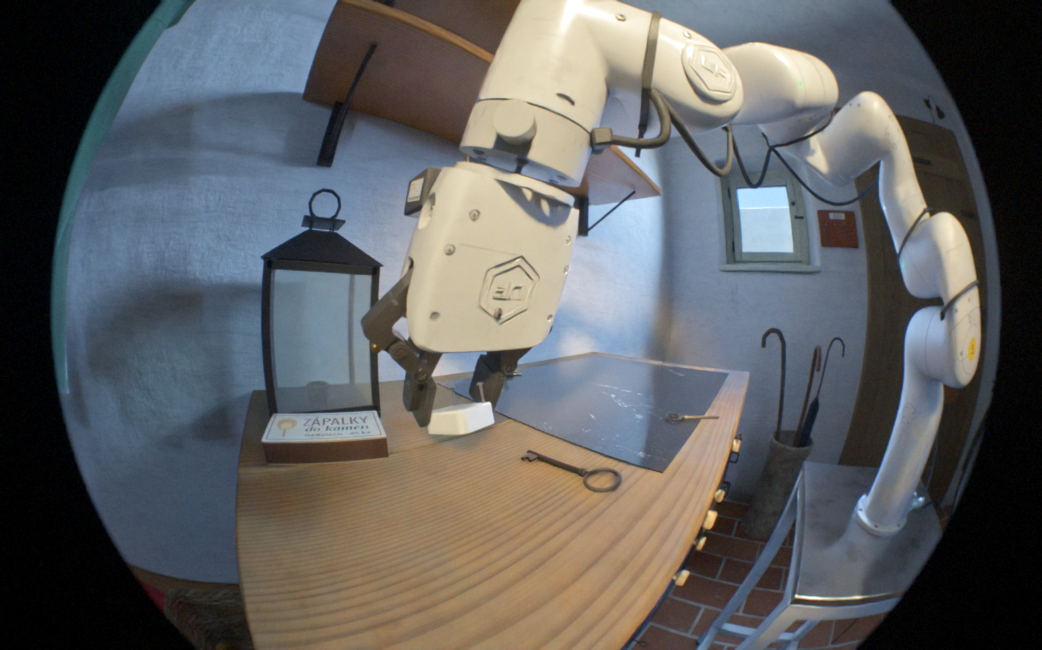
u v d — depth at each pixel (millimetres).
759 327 1104
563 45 110
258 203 283
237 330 274
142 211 127
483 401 212
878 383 587
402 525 137
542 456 238
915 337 128
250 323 289
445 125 443
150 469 110
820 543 148
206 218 223
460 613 80
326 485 155
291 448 166
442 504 166
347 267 264
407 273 160
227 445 243
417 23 211
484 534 141
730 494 1095
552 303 196
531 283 176
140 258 137
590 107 131
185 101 134
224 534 190
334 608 61
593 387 478
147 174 119
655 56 107
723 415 323
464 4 373
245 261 279
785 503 724
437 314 149
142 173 109
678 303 1409
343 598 69
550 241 170
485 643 63
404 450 237
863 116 121
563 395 432
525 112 111
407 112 391
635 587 94
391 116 396
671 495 174
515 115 112
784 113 156
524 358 679
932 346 86
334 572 84
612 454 246
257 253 292
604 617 78
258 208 284
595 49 114
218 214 238
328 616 55
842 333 788
